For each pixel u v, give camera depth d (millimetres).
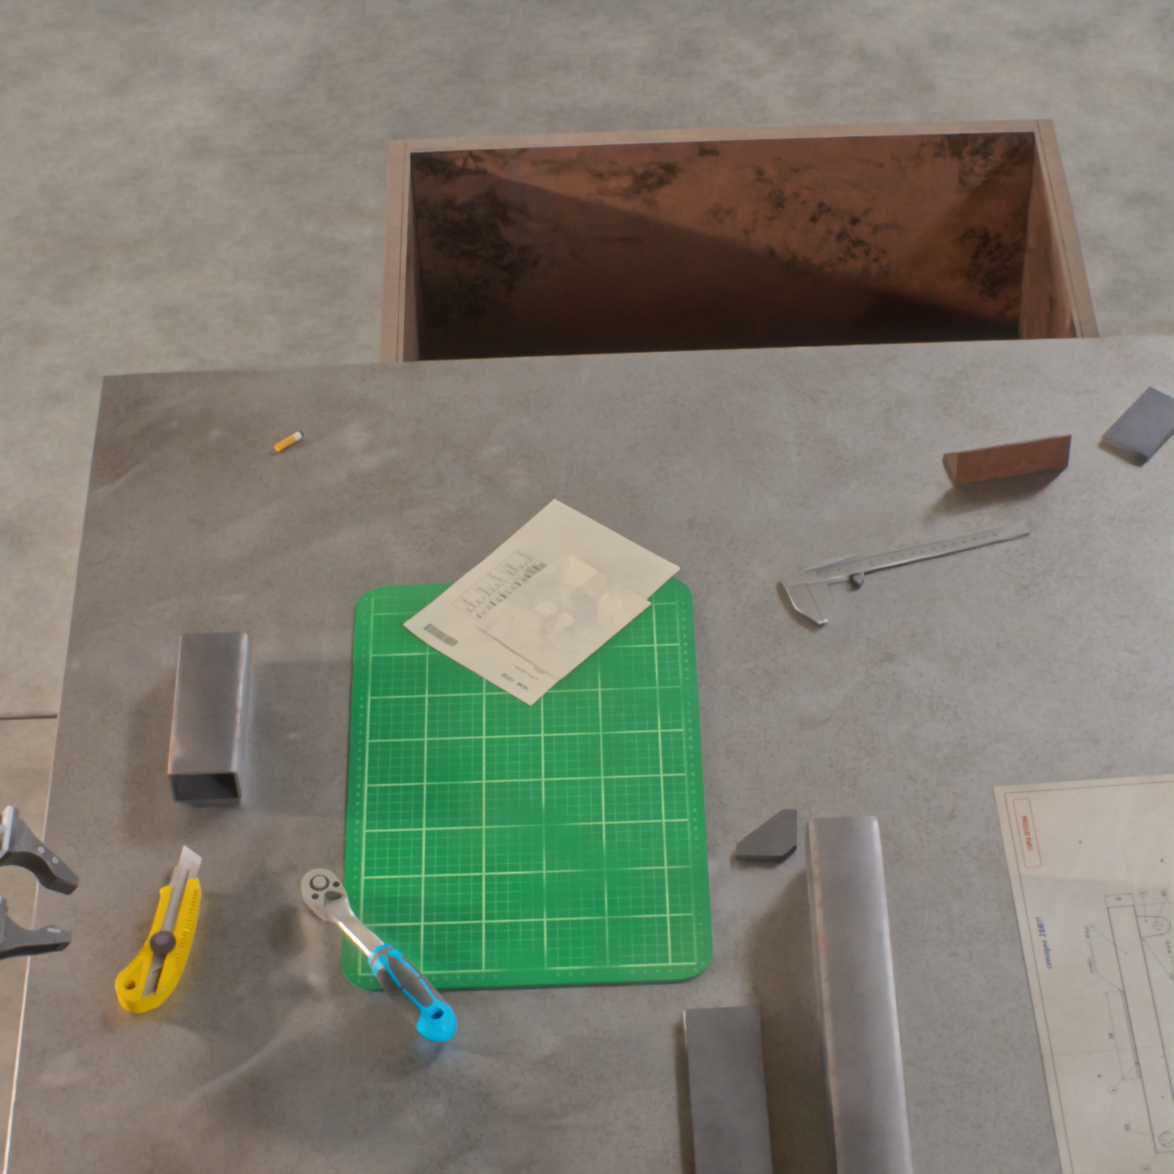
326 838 2557
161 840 2562
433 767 2604
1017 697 2636
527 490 2834
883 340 3872
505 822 2559
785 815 2548
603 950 2464
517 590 2741
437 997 2406
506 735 2625
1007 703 2632
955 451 2849
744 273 3787
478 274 3781
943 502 2803
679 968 2448
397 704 2654
